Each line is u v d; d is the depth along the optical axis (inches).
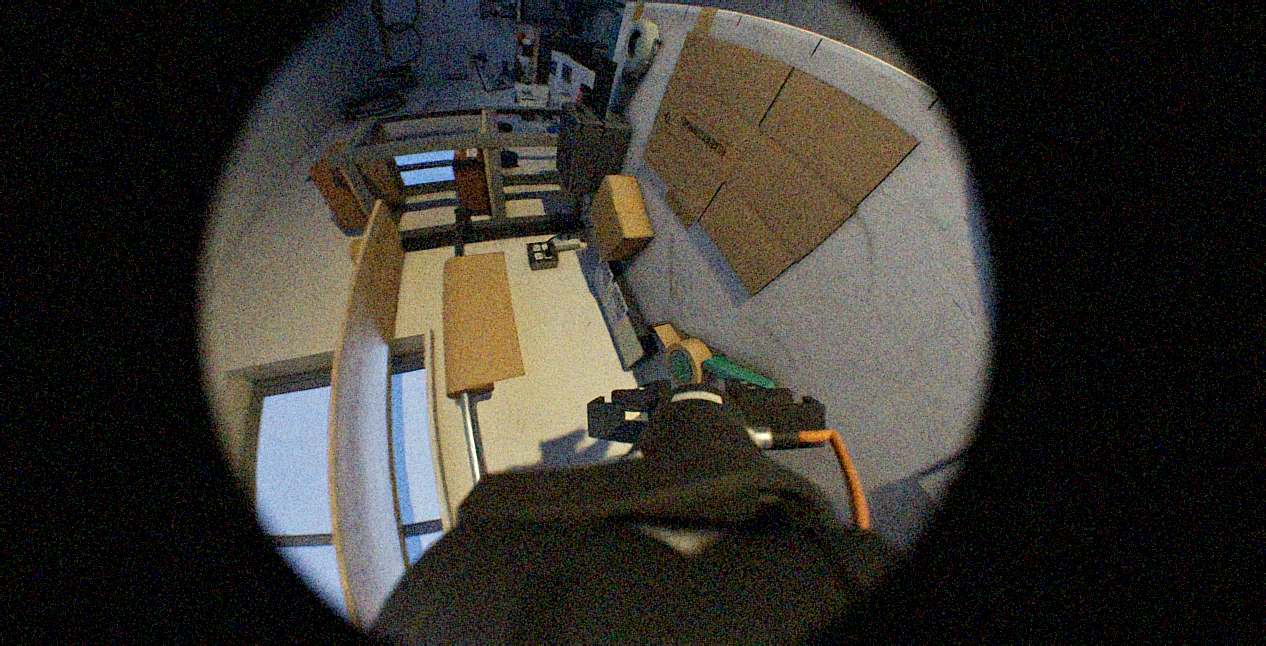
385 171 33.23
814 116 7.84
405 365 29.75
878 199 6.71
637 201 22.98
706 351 18.05
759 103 10.04
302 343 22.36
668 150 17.87
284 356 20.74
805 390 11.24
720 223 14.95
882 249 7.01
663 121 17.43
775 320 12.70
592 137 21.51
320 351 22.73
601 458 24.76
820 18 19.74
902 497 5.97
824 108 7.30
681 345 18.60
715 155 13.88
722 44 10.42
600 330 33.46
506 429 24.37
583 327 33.16
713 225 15.55
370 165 28.11
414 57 82.83
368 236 22.35
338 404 14.00
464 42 88.21
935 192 4.69
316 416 22.76
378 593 9.53
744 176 12.40
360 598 7.98
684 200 17.64
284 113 33.26
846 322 8.93
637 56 16.47
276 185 34.52
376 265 23.78
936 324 5.37
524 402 26.35
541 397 27.06
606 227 24.71
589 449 25.05
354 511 11.60
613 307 29.74
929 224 5.16
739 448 2.03
